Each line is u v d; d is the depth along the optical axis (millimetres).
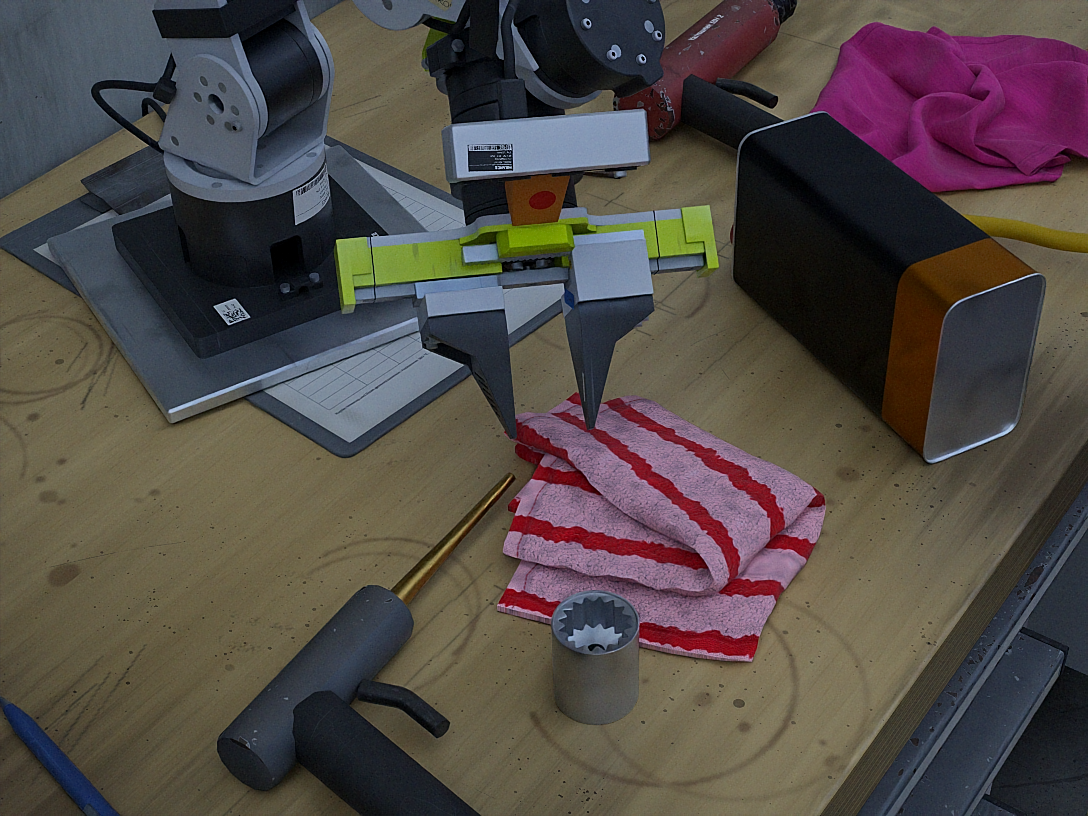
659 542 839
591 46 765
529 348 1000
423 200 1123
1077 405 946
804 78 1243
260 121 929
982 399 902
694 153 1166
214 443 941
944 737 898
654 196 1125
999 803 1245
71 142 1234
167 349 985
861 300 910
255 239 984
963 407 898
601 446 877
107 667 814
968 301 849
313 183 989
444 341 802
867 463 914
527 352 997
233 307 990
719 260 1065
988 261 869
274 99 931
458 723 782
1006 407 916
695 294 1038
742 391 964
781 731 773
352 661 775
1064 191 1116
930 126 1156
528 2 784
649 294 822
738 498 838
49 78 1196
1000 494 892
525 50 782
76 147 1240
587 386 819
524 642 820
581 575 845
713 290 1041
